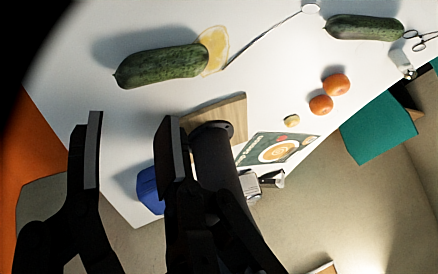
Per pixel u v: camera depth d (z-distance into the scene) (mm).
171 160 65
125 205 404
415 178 1915
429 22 281
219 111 340
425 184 1940
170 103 240
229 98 335
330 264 1197
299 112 540
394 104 921
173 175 66
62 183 294
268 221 1041
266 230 1027
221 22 151
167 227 74
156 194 383
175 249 69
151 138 282
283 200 1113
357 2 206
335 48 323
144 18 68
